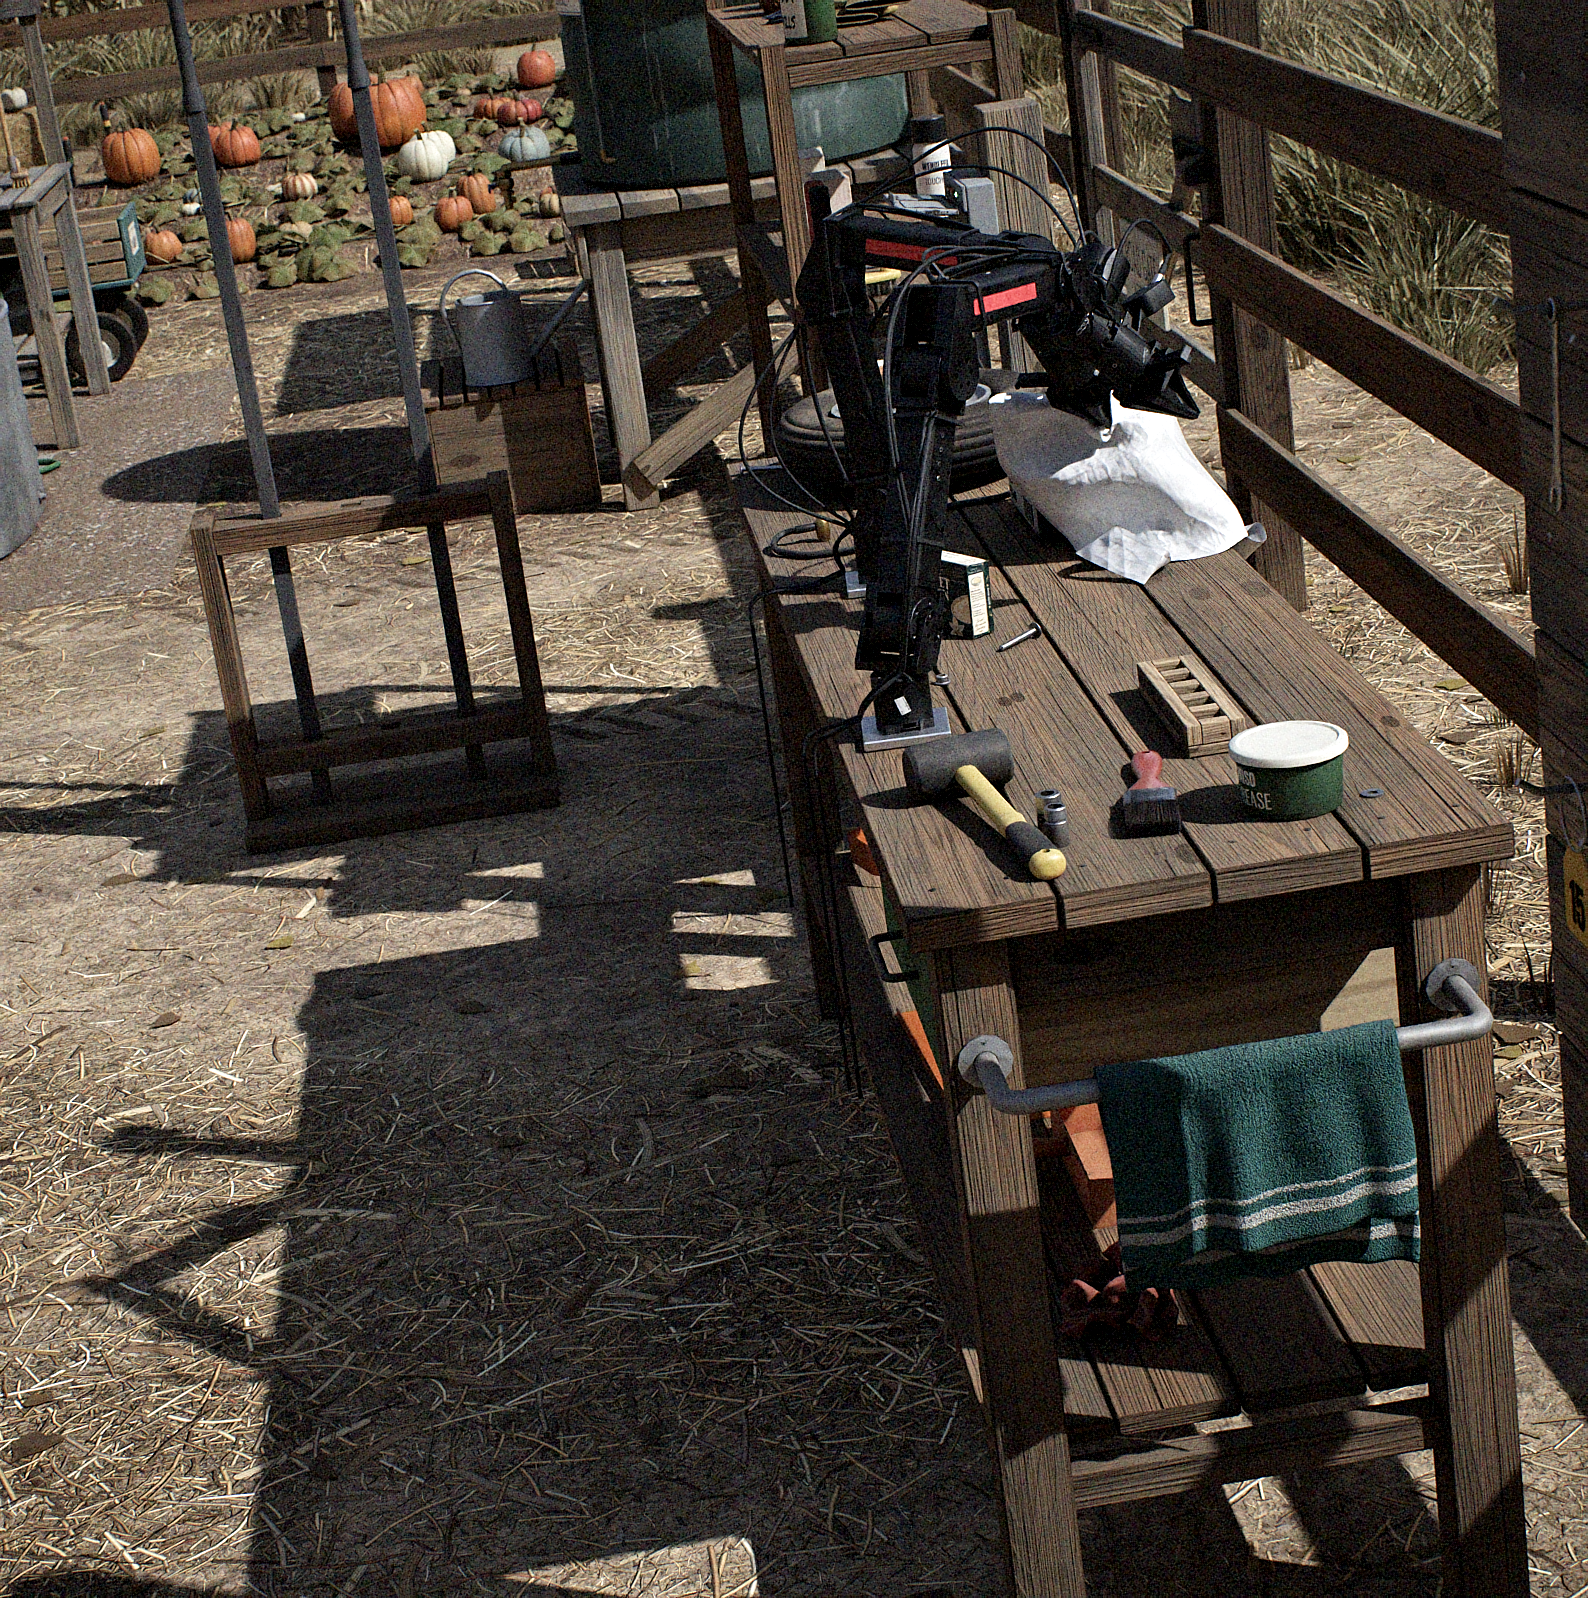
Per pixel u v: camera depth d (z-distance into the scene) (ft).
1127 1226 9.393
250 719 20.069
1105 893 9.382
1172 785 10.173
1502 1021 14.999
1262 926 9.668
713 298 37.397
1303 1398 10.359
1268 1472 10.209
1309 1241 9.600
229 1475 12.543
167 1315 13.956
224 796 21.143
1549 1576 10.692
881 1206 14.026
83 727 23.272
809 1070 15.551
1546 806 8.336
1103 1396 10.468
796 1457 12.089
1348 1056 9.297
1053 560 13.003
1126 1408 10.357
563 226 41.337
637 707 21.813
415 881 19.015
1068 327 11.610
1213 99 20.288
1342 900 9.668
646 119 26.876
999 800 9.956
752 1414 12.443
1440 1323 10.060
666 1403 12.618
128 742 22.730
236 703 19.902
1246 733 9.882
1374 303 30.003
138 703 23.698
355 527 19.640
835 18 16.540
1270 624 11.726
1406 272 29.676
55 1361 13.681
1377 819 9.628
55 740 23.040
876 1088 13.054
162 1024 17.301
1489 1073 9.804
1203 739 10.379
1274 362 21.329
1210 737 10.379
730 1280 13.549
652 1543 11.648
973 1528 11.453
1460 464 25.155
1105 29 24.145
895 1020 13.694
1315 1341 10.605
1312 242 33.530
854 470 12.815
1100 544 12.603
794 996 16.484
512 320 27.719
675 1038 16.165
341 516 19.611
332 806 20.203
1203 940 9.663
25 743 23.072
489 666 23.357
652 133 26.868
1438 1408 10.242
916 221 19.052
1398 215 32.923
